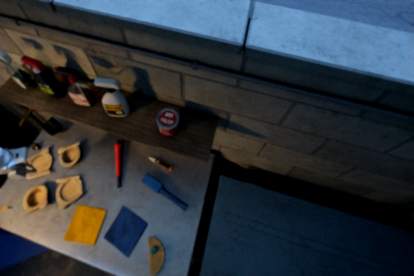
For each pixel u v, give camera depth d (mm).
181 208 1197
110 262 1052
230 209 1167
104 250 1079
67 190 1226
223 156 1394
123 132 966
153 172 1303
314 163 1126
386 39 665
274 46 632
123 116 1006
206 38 652
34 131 2083
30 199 1185
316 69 624
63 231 1118
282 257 1052
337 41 653
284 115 888
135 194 1230
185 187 1261
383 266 1037
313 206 1185
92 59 966
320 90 723
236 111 961
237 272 1015
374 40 660
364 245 1088
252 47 632
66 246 1082
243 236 1098
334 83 683
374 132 807
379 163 956
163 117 933
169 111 950
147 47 804
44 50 1028
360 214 1473
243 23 686
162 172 1305
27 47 1053
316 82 701
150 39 768
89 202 1199
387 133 791
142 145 1396
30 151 1348
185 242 1109
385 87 603
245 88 827
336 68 602
